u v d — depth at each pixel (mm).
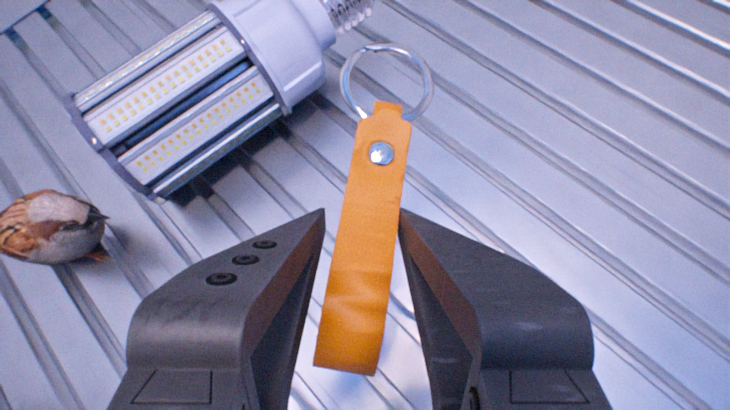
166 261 288
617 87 297
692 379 220
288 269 98
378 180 145
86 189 320
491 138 291
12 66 386
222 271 87
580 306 73
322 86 329
